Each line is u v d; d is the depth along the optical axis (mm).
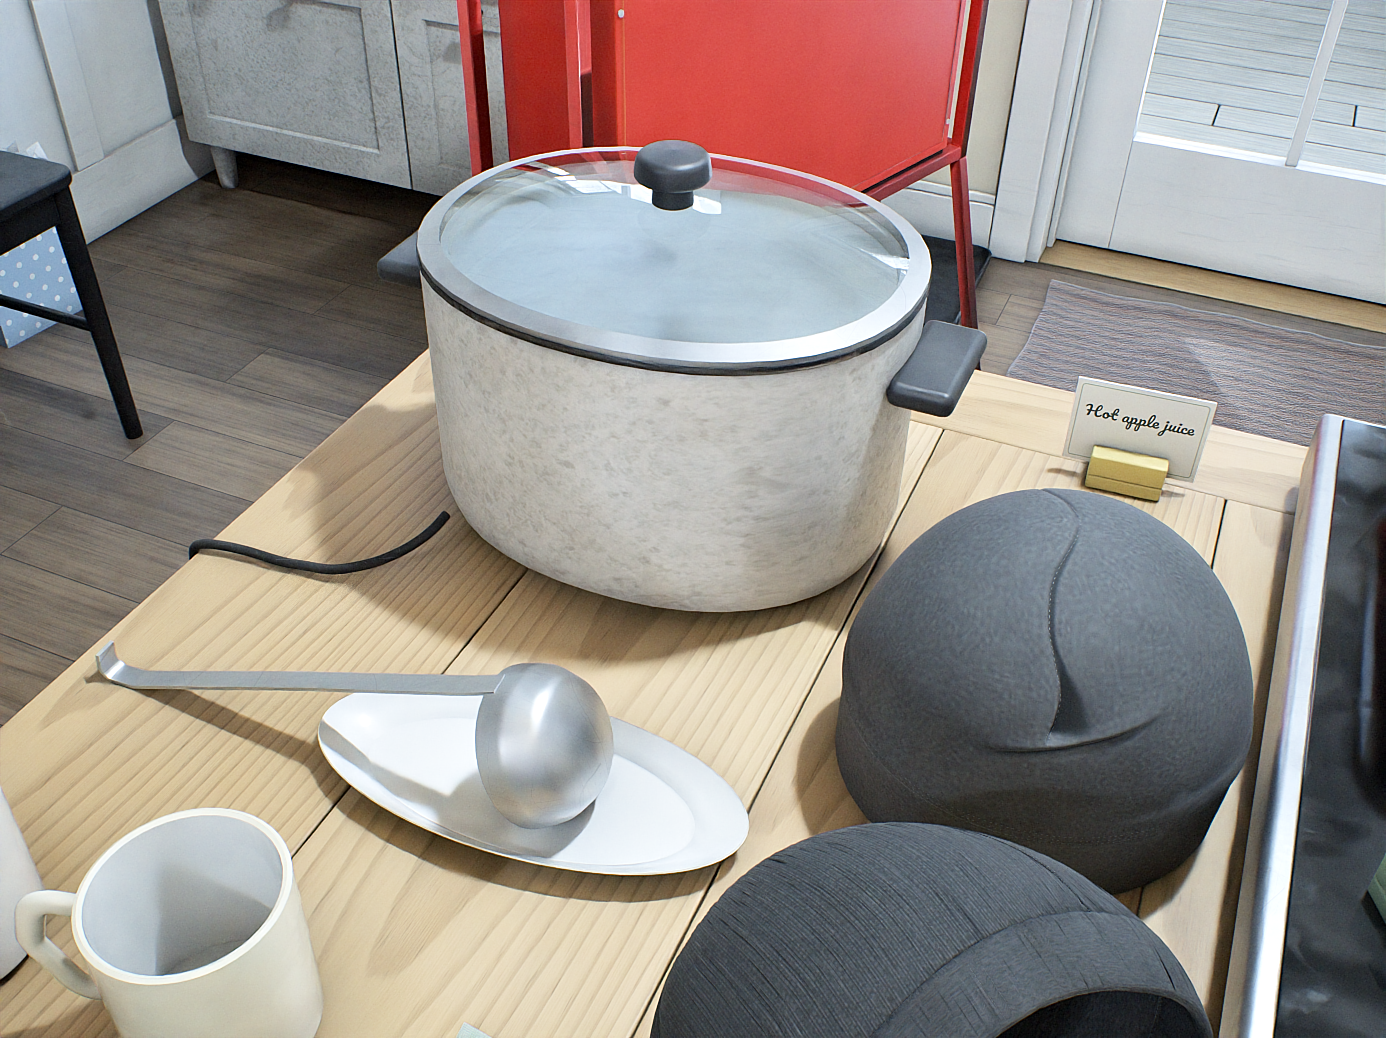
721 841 660
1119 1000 500
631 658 774
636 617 801
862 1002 409
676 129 1609
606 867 649
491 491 789
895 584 647
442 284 732
